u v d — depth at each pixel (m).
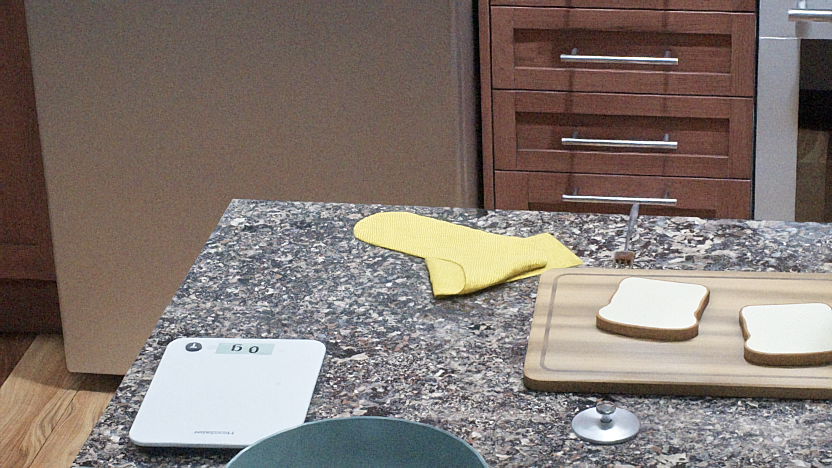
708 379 2.343
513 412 2.329
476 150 4.125
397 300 2.564
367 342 2.476
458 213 2.767
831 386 2.322
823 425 2.283
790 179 3.993
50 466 4.054
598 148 4.078
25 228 4.353
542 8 3.976
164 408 2.325
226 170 4.038
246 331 2.510
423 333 2.491
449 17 3.843
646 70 3.999
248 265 2.658
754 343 2.382
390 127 3.947
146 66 3.979
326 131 3.972
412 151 3.960
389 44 3.882
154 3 3.926
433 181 3.977
